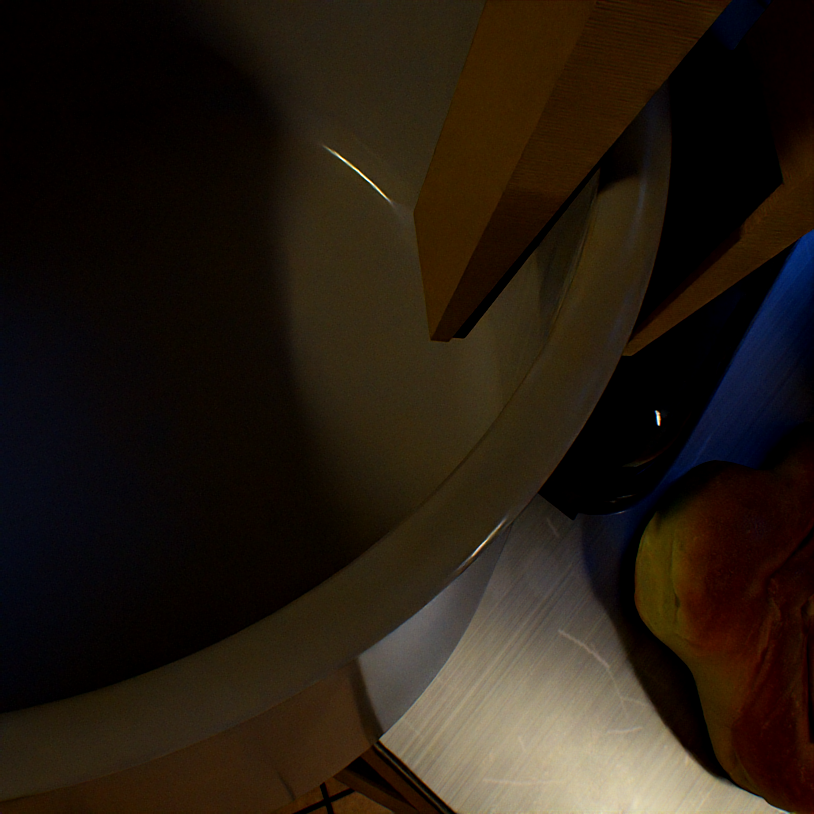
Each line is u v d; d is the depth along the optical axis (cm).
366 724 15.5
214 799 14.2
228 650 9.7
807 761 49.5
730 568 48.2
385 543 10.1
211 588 17.9
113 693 9.6
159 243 20.1
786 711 48.8
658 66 9.9
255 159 20.8
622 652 50.8
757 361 54.0
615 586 50.7
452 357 19.5
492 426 10.6
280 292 19.8
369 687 13.5
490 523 10.2
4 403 18.9
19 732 9.4
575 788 49.7
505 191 11.3
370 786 79.5
